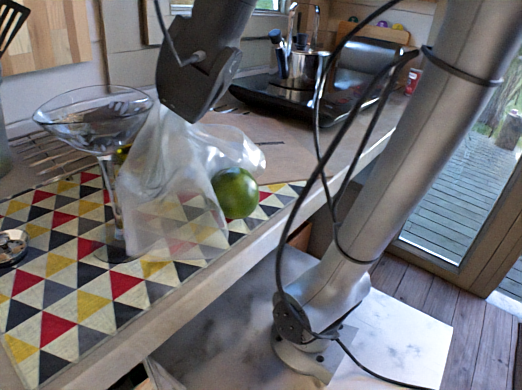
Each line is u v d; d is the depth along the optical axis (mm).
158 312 294
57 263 330
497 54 138
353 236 260
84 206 424
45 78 589
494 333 1260
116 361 258
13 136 581
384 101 213
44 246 350
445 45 153
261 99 789
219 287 361
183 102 382
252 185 391
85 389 237
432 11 1115
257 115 805
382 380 366
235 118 716
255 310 450
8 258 318
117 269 333
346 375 371
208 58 335
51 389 216
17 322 260
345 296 313
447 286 1506
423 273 1581
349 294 315
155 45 757
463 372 1104
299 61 776
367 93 189
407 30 1208
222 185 381
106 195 451
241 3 295
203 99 366
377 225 239
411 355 397
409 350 403
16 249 331
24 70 527
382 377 364
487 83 149
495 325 1298
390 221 233
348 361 388
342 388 356
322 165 202
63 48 570
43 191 446
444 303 1410
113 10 625
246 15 313
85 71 653
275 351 388
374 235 246
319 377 362
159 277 330
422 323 443
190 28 321
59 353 243
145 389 702
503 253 1295
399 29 1198
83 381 231
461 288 1497
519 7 115
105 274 325
